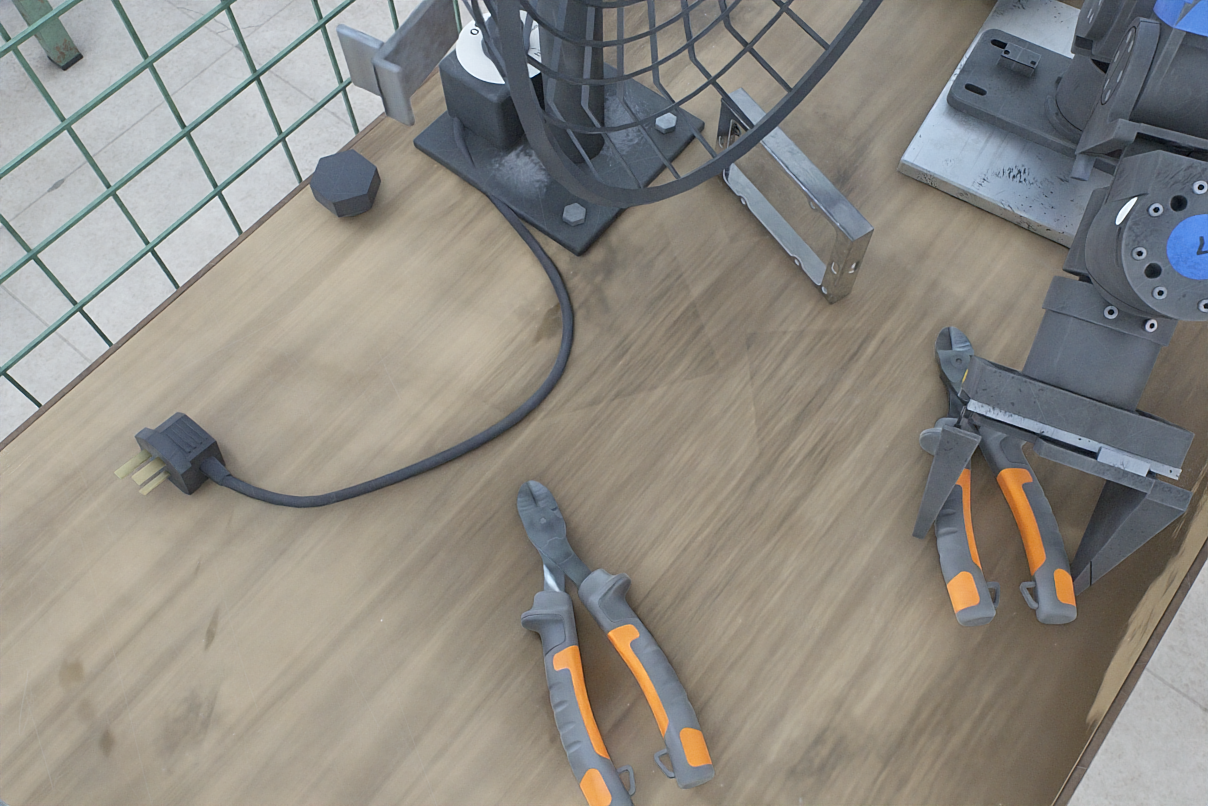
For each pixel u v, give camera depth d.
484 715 0.562
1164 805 1.267
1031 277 0.684
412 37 0.290
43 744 0.556
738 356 0.659
